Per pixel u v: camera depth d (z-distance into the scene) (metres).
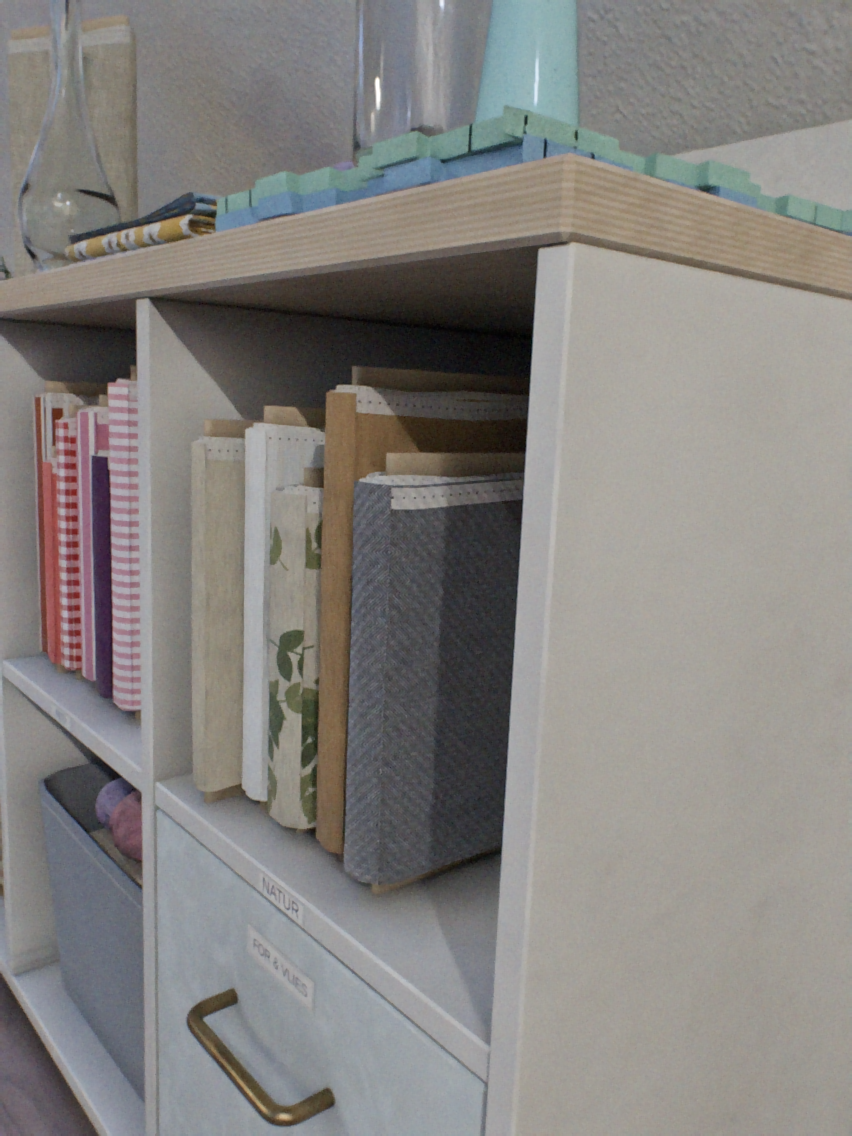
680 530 0.406
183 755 0.686
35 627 0.969
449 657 0.517
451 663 0.519
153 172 1.304
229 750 0.638
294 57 0.952
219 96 1.080
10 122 1.015
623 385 0.366
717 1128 0.520
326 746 0.545
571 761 0.383
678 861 0.449
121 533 0.754
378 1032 0.476
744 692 0.463
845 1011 0.609
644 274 0.364
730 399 0.414
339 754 0.543
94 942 0.876
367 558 0.486
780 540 0.461
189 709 0.683
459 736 0.532
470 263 0.402
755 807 0.488
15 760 0.978
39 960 1.030
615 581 0.383
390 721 0.501
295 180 0.539
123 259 0.628
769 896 0.515
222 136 1.135
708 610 0.430
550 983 0.399
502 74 0.454
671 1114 0.484
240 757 0.645
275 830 0.606
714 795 0.460
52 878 0.959
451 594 0.511
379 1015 0.474
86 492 0.820
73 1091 0.874
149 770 0.673
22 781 0.986
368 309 0.636
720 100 0.696
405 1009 0.456
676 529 0.404
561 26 0.450
